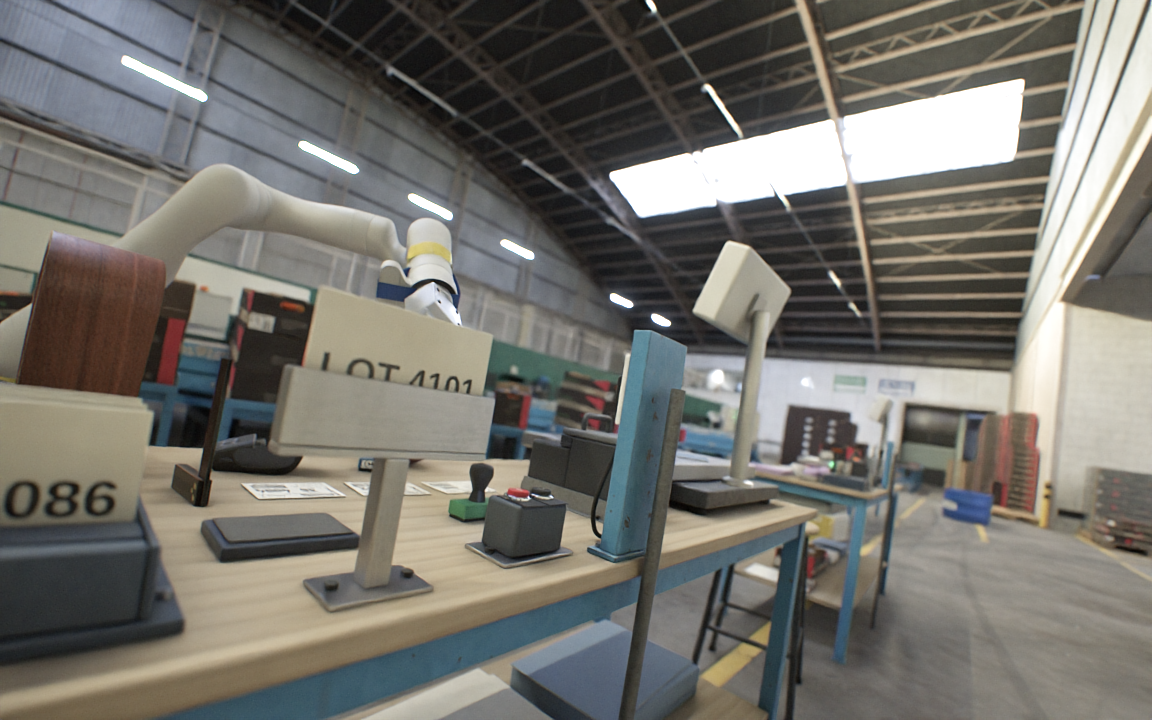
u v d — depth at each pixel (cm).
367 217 74.7
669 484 52.5
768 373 2668.1
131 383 50.3
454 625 33.7
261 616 27.5
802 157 1647.8
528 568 44.1
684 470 93.2
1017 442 1175.4
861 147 1529.0
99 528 23.9
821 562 251.3
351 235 73.9
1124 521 716.1
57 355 44.8
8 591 19.1
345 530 41.6
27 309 66.2
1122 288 911.6
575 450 74.4
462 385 39.0
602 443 71.4
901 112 1368.0
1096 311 933.4
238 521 38.8
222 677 22.6
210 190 67.1
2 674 18.3
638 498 53.0
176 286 186.9
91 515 24.6
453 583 37.7
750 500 102.4
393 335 33.9
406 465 34.7
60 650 20.3
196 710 23.8
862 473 260.0
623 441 52.2
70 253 44.7
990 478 1293.7
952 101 1284.2
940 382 2143.9
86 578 21.2
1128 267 876.2
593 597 50.9
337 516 49.6
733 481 100.5
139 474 26.1
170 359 189.9
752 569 237.0
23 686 18.0
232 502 47.6
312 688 28.5
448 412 37.2
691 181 1945.2
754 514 96.7
